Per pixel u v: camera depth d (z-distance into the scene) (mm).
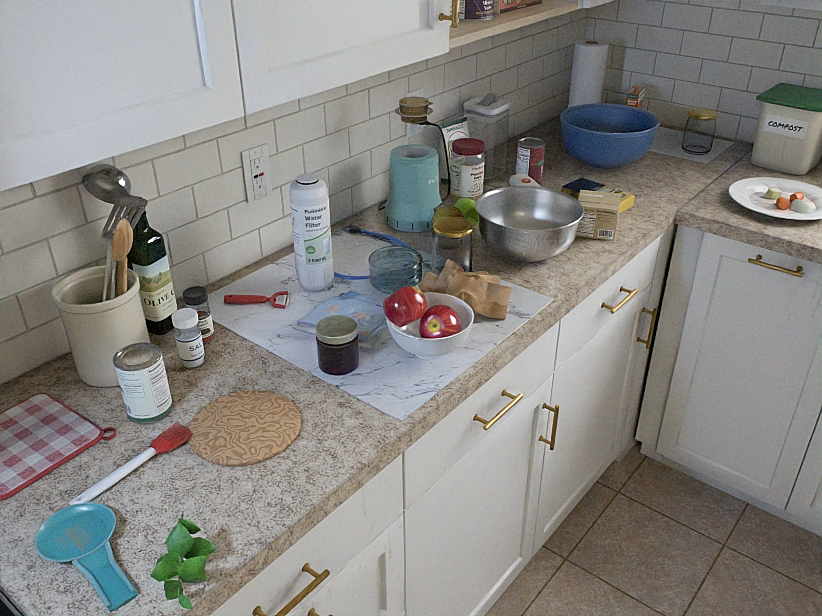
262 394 1281
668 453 2293
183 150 1455
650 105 2522
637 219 1892
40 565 991
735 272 1927
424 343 1302
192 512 1068
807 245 1770
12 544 1021
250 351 1407
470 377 1337
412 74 1920
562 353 1662
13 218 1239
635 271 1866
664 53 2423
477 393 1391
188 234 1530
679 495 2327
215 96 1088
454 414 1346
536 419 1677
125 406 1228
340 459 1159
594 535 2194
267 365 1369
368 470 1160
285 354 1394
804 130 2064
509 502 1734
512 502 1750
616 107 2279
